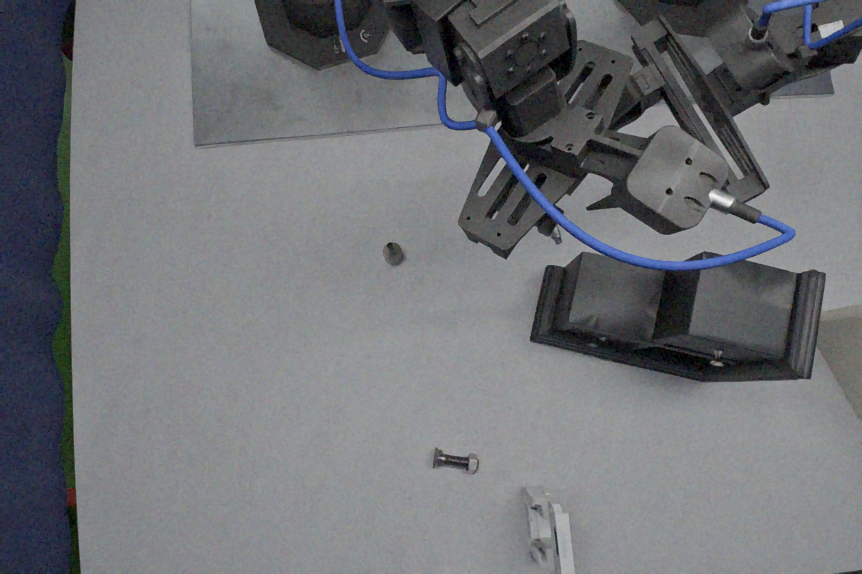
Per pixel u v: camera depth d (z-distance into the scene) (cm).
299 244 84.0
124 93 87.4
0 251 73.6
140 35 88.4
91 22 89.0
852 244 81.5
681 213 33.3
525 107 34.1
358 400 81.2
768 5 29.9
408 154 85.0
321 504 79.9
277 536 79.6
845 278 81.0
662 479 78.8
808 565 76.9
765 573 77.0
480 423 80.4
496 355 81.4
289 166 85.3
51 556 75.7
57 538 77.3
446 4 30.4
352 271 83.3
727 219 82.5
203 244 84.4
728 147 46.6
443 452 80.1
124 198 85.6
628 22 84.9
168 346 82.9
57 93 86.0
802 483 78.2
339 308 82.8
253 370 82.2
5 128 74.6
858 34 39.4
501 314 82.0
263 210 84.7
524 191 39.4
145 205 85.3
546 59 30.9
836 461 78.3
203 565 79.4
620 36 84.7
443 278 82.8
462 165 84.6
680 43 43.2
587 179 83.7
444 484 79.6
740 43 34.8
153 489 80.8
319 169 85.2
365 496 79.8
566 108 36.1
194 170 85.7
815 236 81.8
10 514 68.8
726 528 77.9
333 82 85.3
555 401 80.4
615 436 79.7
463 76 33.5
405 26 33.9
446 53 32.1
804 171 82.9
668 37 45.0
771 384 79.8
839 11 39.8
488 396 80.8
